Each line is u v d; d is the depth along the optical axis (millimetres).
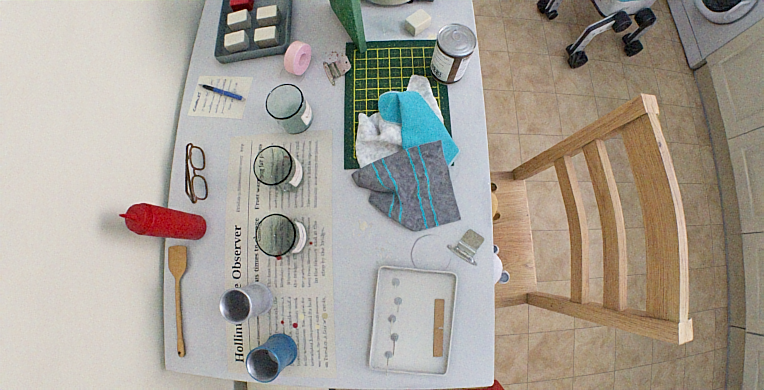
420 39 664
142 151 559
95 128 437
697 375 1219
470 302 583
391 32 668
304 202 614
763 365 973
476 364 565
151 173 588
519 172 878
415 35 661
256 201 616
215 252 602
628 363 1246
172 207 617
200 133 640
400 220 589
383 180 584
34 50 306
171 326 580
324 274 594
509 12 1512
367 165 603
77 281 399
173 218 503
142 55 532
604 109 1426
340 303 586
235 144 634
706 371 1220
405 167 602
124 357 480
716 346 1237
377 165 600
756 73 1026
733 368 1173
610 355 1255
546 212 1356
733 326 1223
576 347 1265
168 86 625
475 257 595
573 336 1273
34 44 304
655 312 433
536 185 1374
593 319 578
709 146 1394
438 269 593
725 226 1316
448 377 562
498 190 912
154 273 591
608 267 556
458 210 604
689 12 1371
